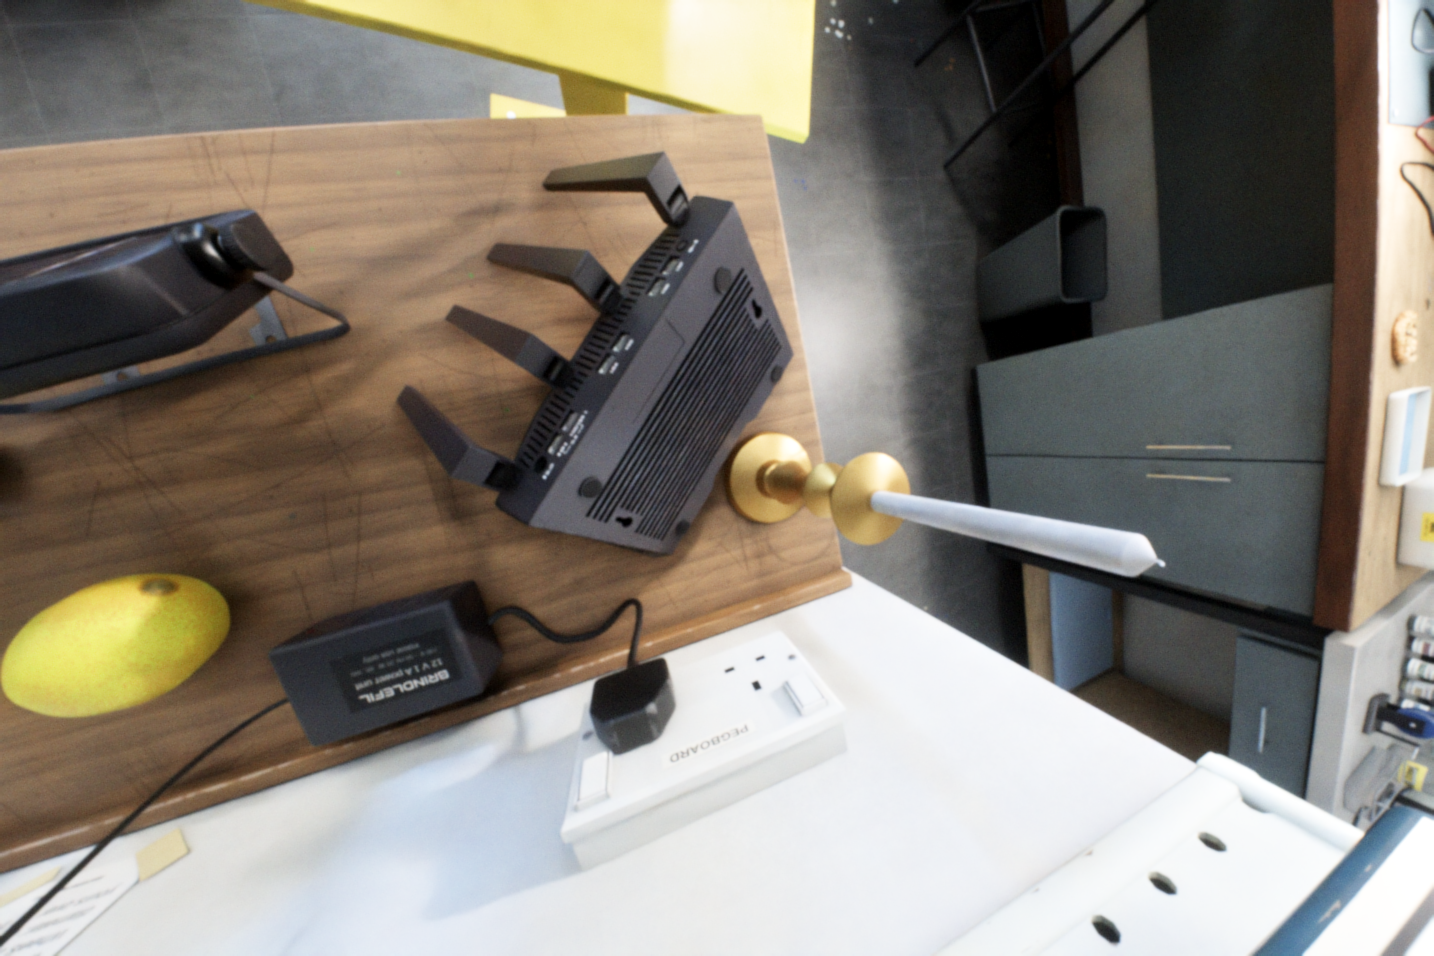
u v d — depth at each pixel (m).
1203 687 1.375
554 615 0.311
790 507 0.343
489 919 0.152
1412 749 0.866
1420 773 0.755
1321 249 0.905
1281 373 0.684
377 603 0.275
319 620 0.266
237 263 0.159
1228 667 1.294
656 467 0.253
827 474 0.231
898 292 1.282
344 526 0.265
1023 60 1.320
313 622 0.266
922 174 1.258
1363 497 0.616
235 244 0.152
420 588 0.282
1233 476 0.778
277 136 0.231
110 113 0.729
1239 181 1.001
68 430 0.218
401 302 0.260
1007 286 1.251
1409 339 0.580
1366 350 0.579
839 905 0.134
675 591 0.337
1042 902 0.104
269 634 0.259
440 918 0.155
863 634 0.291
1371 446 0.605
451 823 0.201
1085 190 1.356
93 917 0.179
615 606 0.324
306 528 0.259
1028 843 0.139
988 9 1.054
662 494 0.270
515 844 0.182
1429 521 0.640
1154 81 1.099
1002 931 0.100
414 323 0.263
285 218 0.237
